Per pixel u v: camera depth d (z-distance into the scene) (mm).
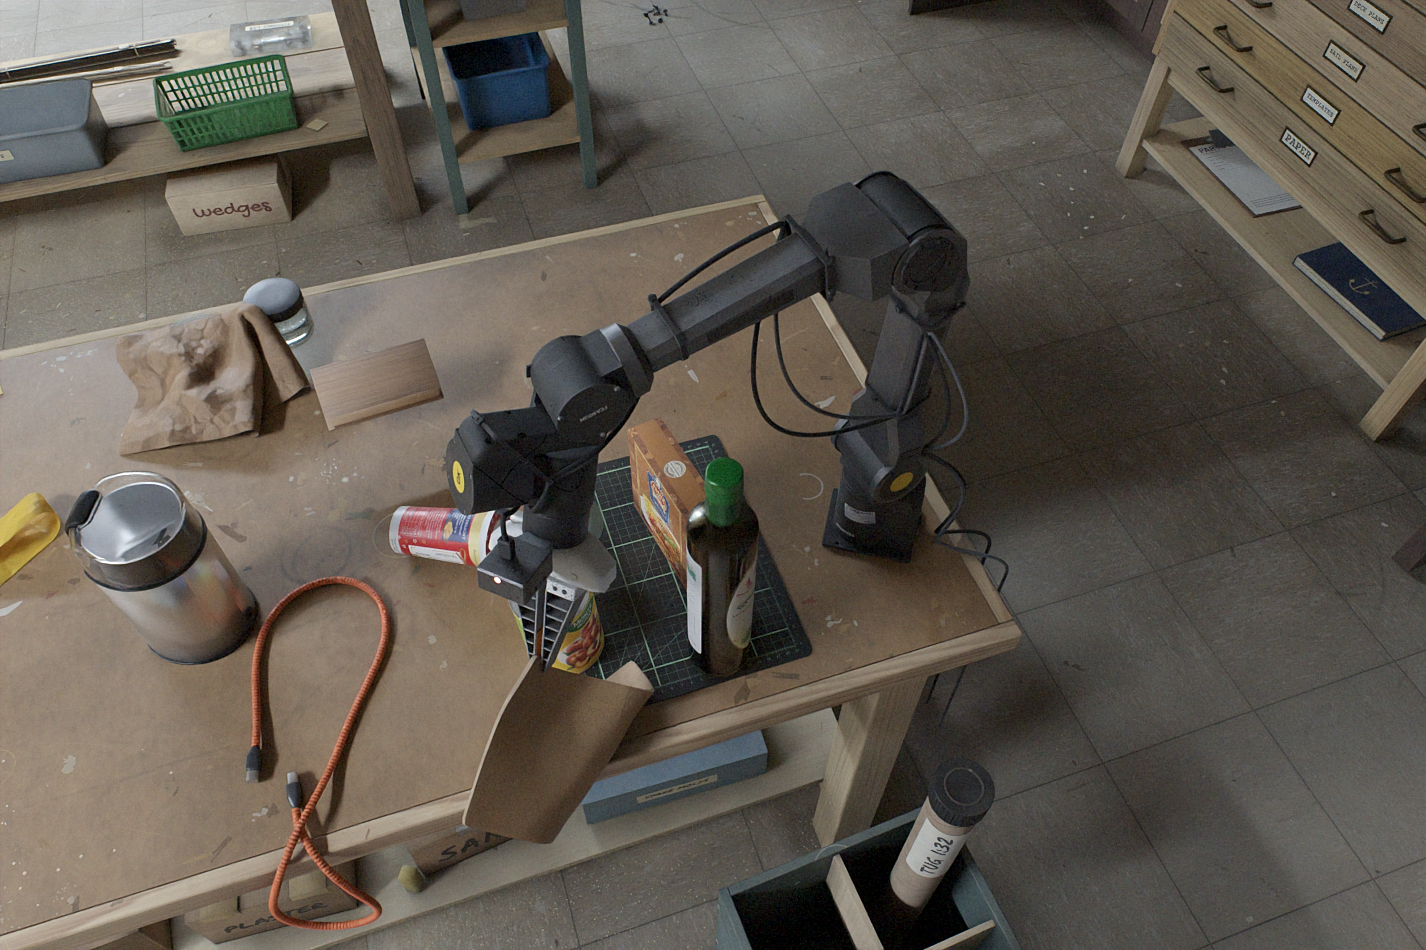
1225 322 2415
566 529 804
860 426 909
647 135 2843
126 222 2597
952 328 2394
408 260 2520
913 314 856
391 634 1036
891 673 1015
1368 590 1971
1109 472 2140
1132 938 1586
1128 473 2138
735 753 1467
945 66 3068
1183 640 1901
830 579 1080
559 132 2576
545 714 905
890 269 755
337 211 2631
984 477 2128
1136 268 2527
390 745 965
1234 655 1884
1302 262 2338
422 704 990
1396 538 2045
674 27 3188
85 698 990
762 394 1238
